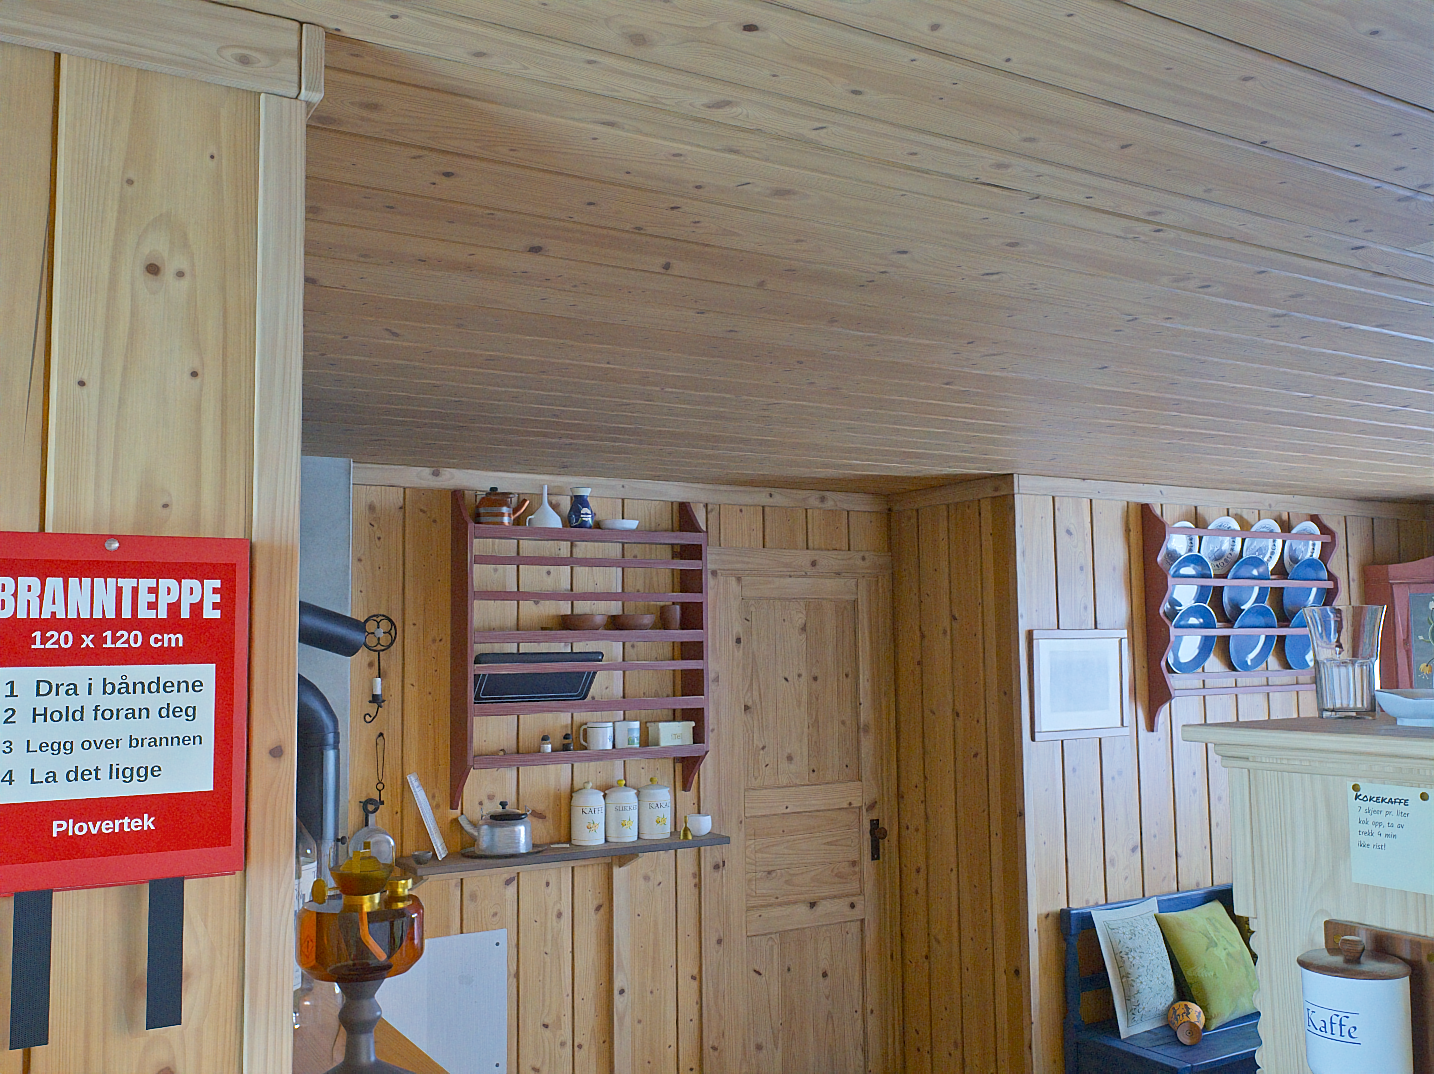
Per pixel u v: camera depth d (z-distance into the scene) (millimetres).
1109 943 4043
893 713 4639
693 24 1124
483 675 3769
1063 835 4162
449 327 2179
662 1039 4087
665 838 4002
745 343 2315
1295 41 1169
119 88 1044
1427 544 5319
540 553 4008
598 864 4023
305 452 3528
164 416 1042
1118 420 3180
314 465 3598
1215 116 1336
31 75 1015
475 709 3703
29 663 938
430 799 3768
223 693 1005
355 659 3690
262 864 1045
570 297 1998
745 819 4330
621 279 1903
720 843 4011
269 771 1053
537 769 3945
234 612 1014
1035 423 3208
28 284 1002
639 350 2364
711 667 4269
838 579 4600
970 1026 4260
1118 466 4022
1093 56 1195
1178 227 1701
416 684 3774
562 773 3987
